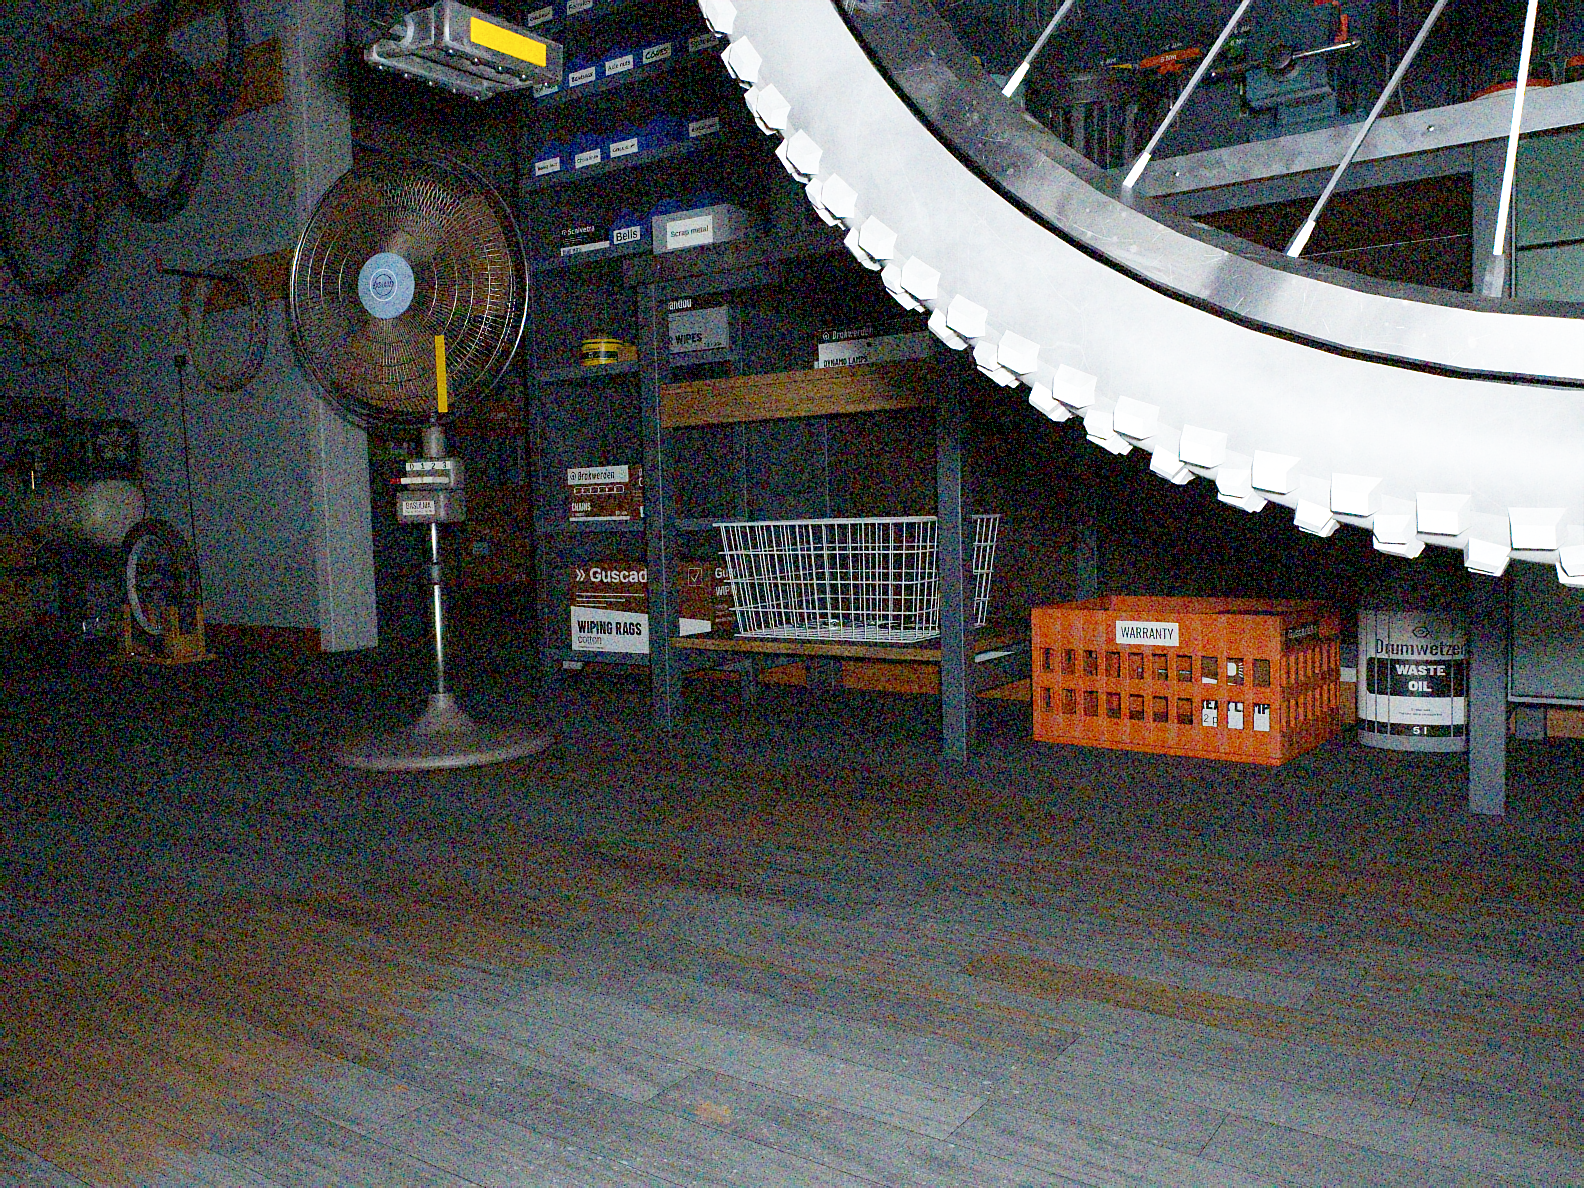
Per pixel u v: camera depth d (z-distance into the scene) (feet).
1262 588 7.271
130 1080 2.964
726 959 3.642
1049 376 1.211
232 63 12.312
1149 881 4.258
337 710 8.658
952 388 6.199
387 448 18.723
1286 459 1.075
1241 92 7.007
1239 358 1.096
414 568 13.995
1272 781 5.677
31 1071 3.030
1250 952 3.571
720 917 4.018
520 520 21.957
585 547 9.896
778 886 4.328
